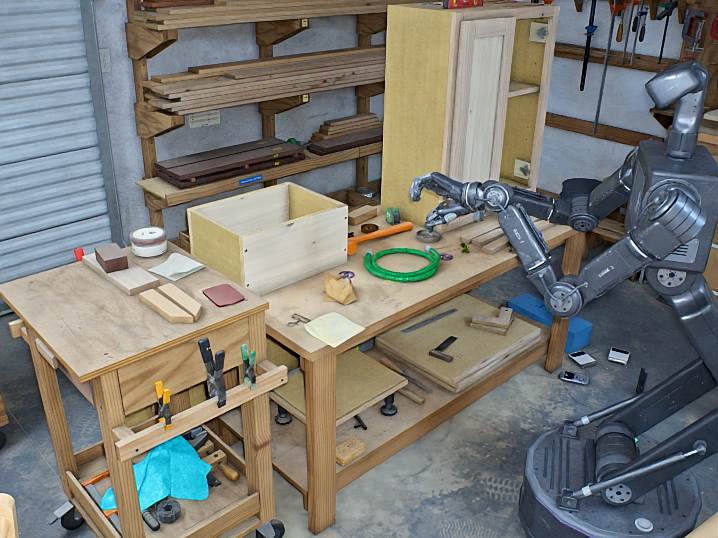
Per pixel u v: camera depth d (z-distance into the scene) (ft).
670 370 9.769
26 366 9.551
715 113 10.918
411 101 7.821
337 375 7.816
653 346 10.352
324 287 6.654
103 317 5.305
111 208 11.563
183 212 12.906
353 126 14.287
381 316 6.325
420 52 7.514
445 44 7.232
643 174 5.241
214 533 6.119
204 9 10.452
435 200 7.992
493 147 8.154
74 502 6.665
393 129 8.159
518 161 9.221
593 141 14.624
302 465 7.143
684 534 6.081
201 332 5.201
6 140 10.100
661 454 5.879
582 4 13.827
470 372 8.465
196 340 5.243
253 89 11.551
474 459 8.034
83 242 11.443
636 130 13.844
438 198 7.949
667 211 4.624
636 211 5.353
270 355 8.701
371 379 7.751
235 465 6.879
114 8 10.725
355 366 7.978
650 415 6.684
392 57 7.838
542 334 9.615
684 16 12.403
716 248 11.127
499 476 7.781
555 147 15.354
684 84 4.826
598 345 10.357
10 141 10.143
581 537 6.103
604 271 5.073
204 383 8.083
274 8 11.289
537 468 6.734
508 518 7.206
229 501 6.483
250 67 11.996
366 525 7.093
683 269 5.169
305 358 5.835
